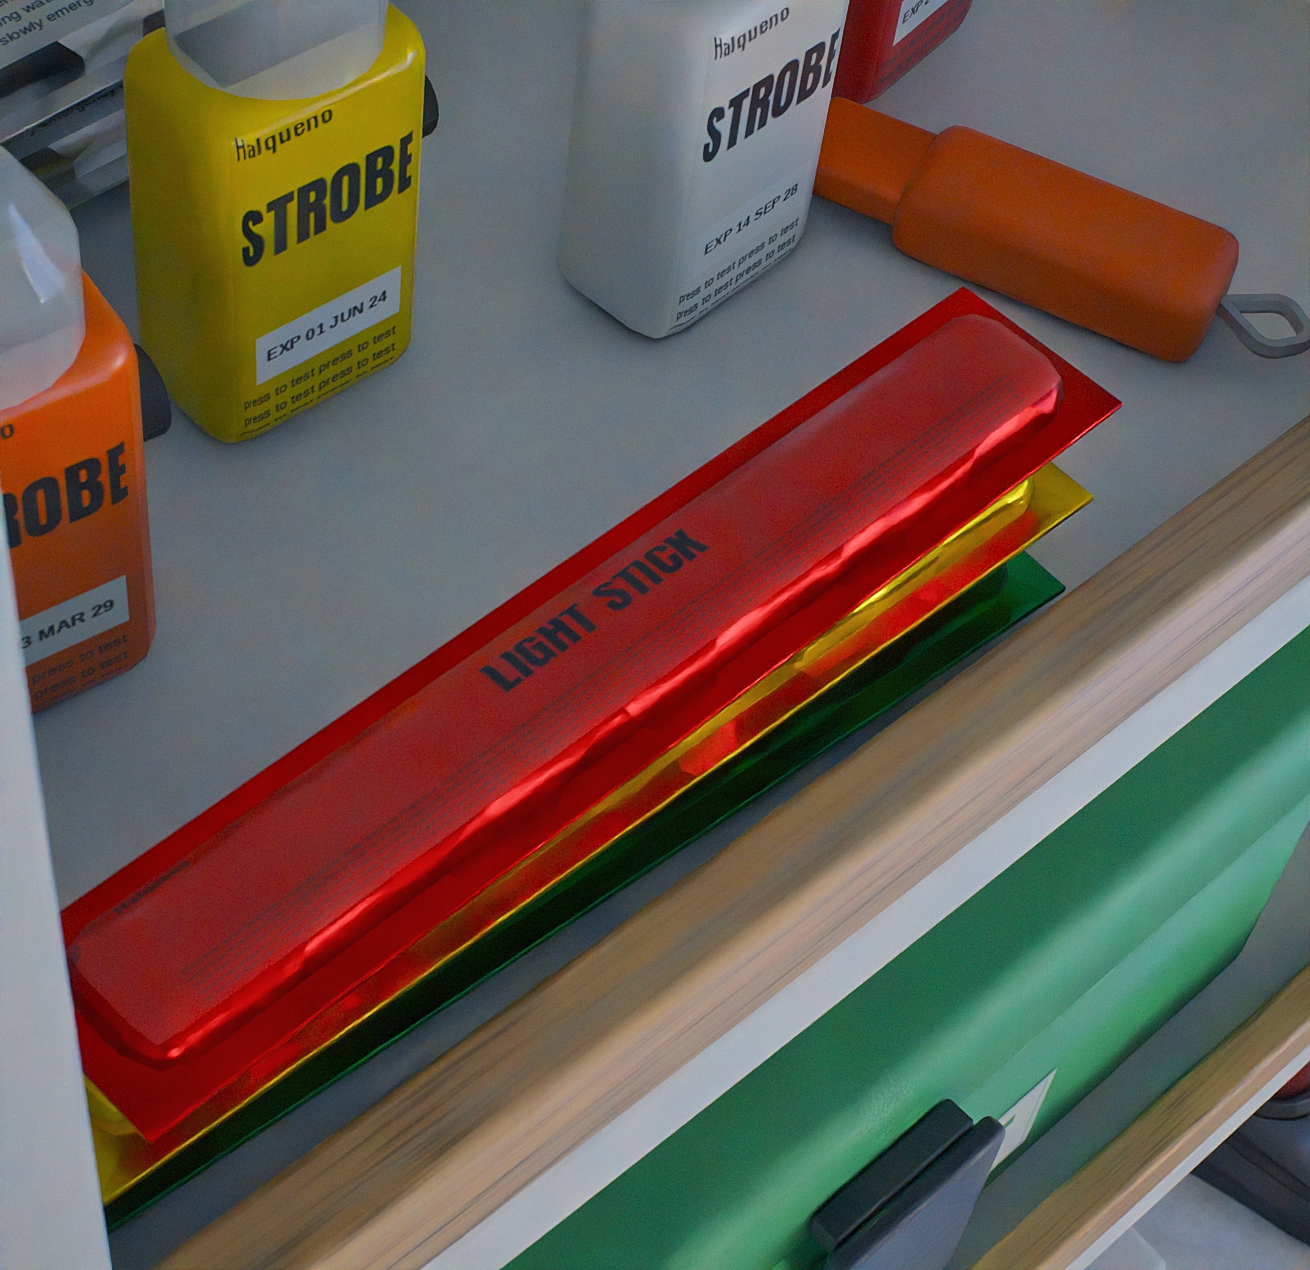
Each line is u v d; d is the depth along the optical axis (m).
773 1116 0.505
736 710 0.329
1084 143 0.432
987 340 0.346
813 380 0.393
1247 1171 1.045
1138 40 0.450
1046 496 0.356
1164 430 0.394
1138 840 0.552
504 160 0.416
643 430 0.384
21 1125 0.210
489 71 0.429
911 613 0.342
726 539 0.321
